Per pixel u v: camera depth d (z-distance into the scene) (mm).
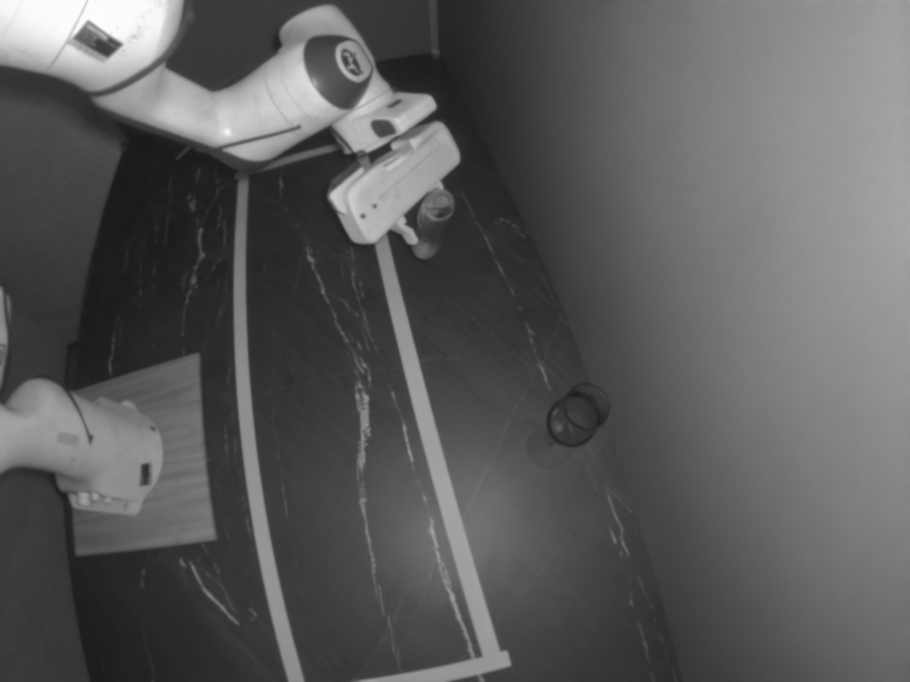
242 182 797
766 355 267
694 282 336
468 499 564
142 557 514
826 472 219
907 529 152
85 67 167
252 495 561
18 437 306
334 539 541
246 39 792
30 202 910
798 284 222
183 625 479
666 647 472
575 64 403
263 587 510
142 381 616
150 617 478
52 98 703
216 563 520
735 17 189
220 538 535
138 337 660
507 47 558
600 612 499
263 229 744
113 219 779
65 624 1021
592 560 528
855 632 183
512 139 671
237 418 606
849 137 152
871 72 123
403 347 650
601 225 474
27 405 343
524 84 551
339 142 482
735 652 331
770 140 208
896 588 155
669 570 471
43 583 1005
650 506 504
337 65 341
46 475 1221
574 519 551
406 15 863
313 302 681
